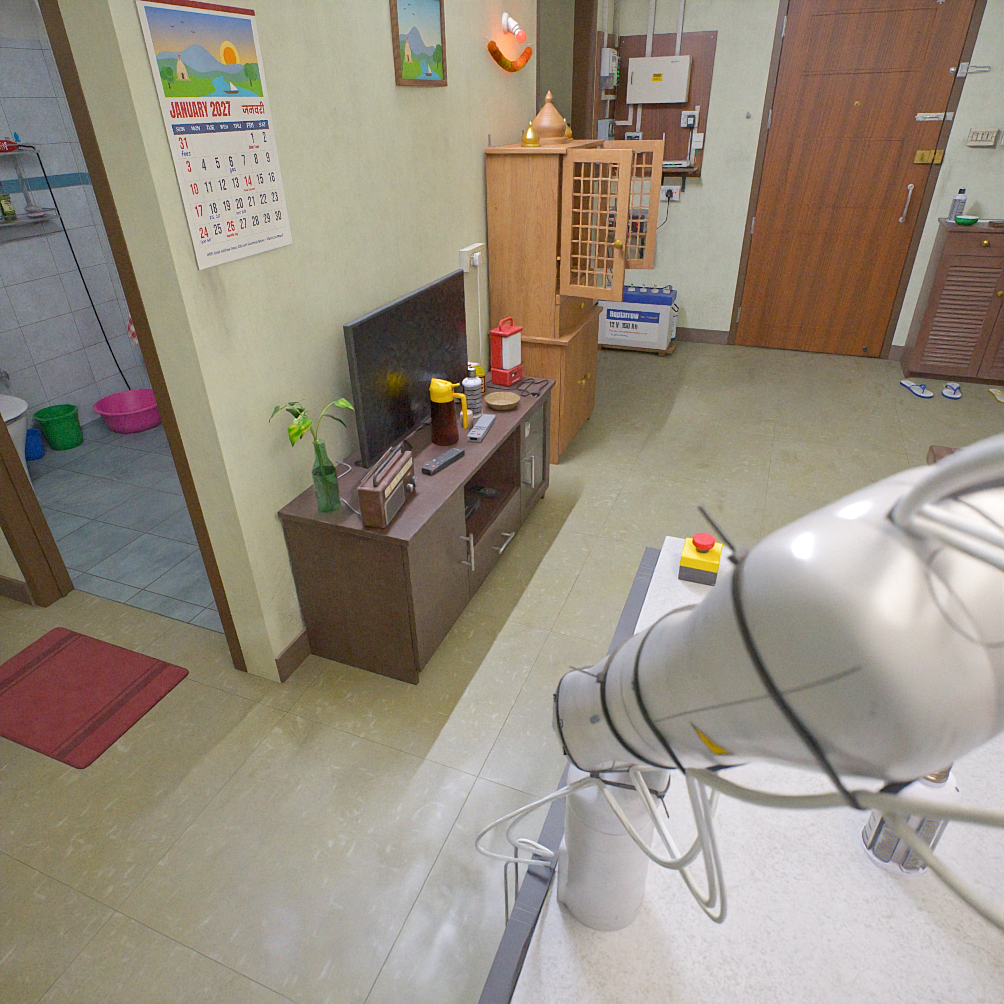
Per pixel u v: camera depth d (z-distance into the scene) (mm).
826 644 205
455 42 2404
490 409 2509
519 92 2992
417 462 2152
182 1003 1349
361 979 1379
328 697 2039
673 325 4812
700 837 391
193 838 1654
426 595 1973
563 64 5308
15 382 3473
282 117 1686
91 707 2016
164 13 1334
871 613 198
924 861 194
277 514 1939
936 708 194
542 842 833
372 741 1894
